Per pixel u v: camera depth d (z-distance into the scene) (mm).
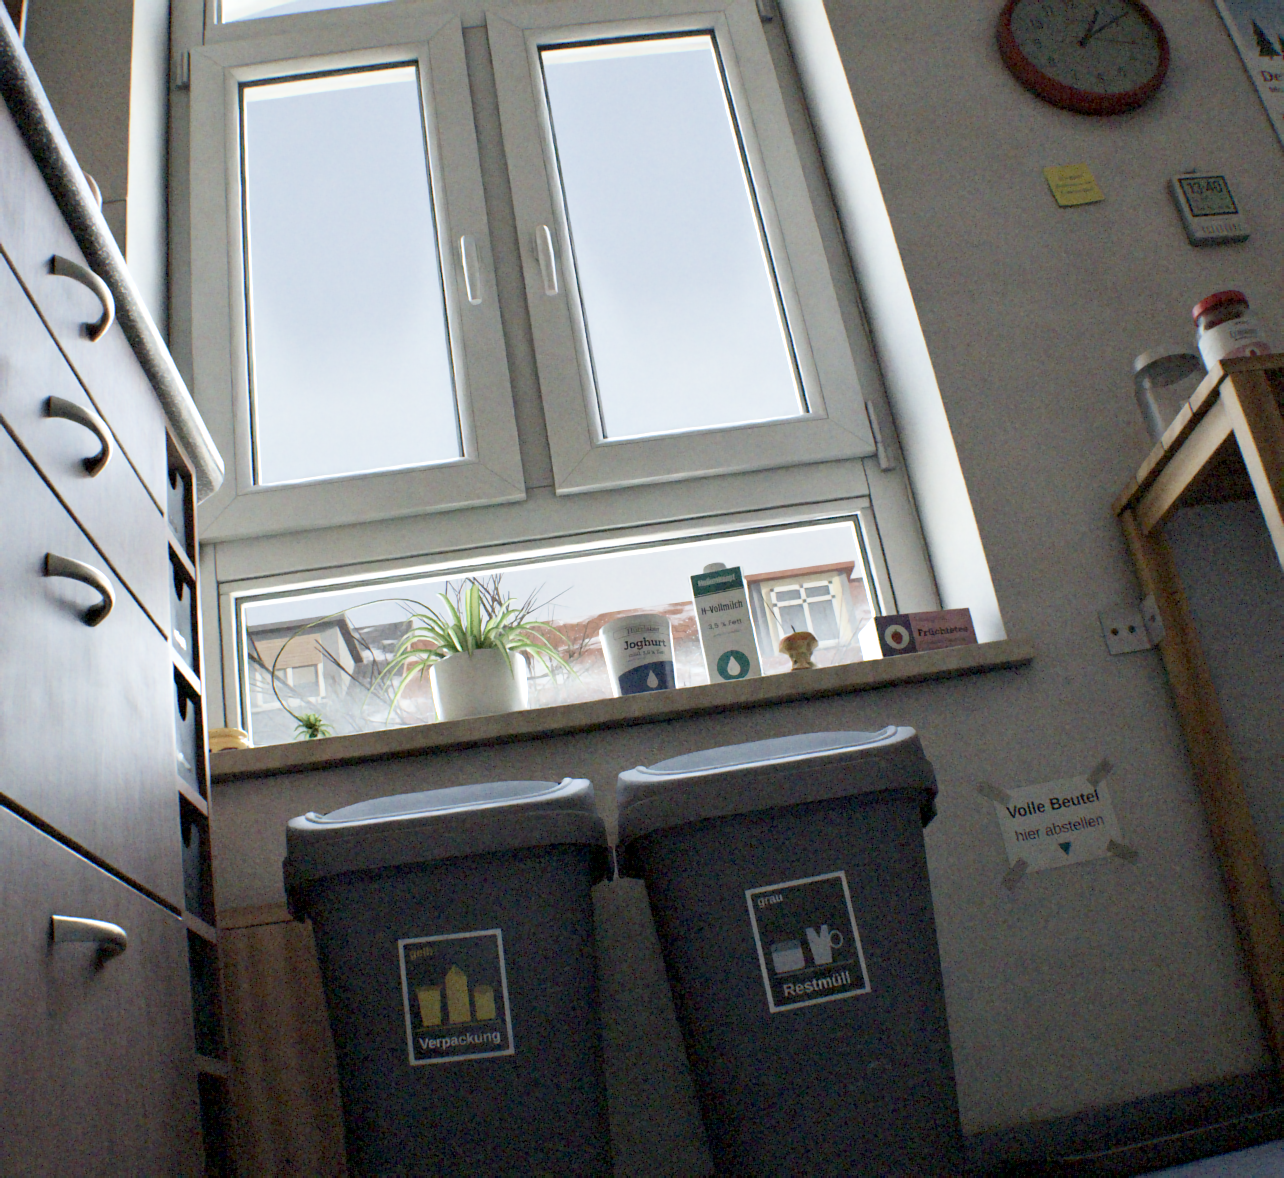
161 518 1405
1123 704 1779
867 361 2232
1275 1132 1268
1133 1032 1618
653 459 2129
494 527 2102
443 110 2380
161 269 2225
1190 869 1697
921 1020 1330
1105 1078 1597
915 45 2200
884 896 1364
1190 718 1723
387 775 1718
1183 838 1712
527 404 2184
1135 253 2054
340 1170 1484
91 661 1104
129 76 2137
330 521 2078
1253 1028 1621
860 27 2211
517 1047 1314
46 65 2146
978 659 1765
